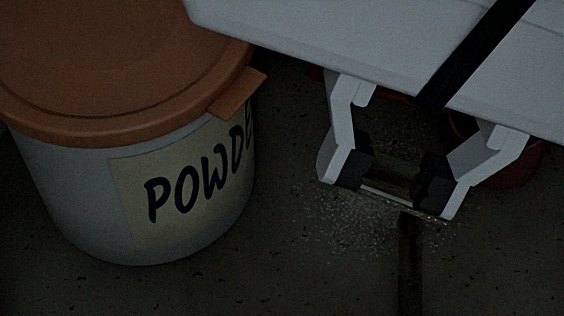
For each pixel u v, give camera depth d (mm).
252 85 609
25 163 676
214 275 693
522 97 486
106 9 633
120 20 629
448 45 474
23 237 715
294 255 696
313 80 761
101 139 593
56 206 675
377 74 477
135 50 618
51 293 694
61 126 594
